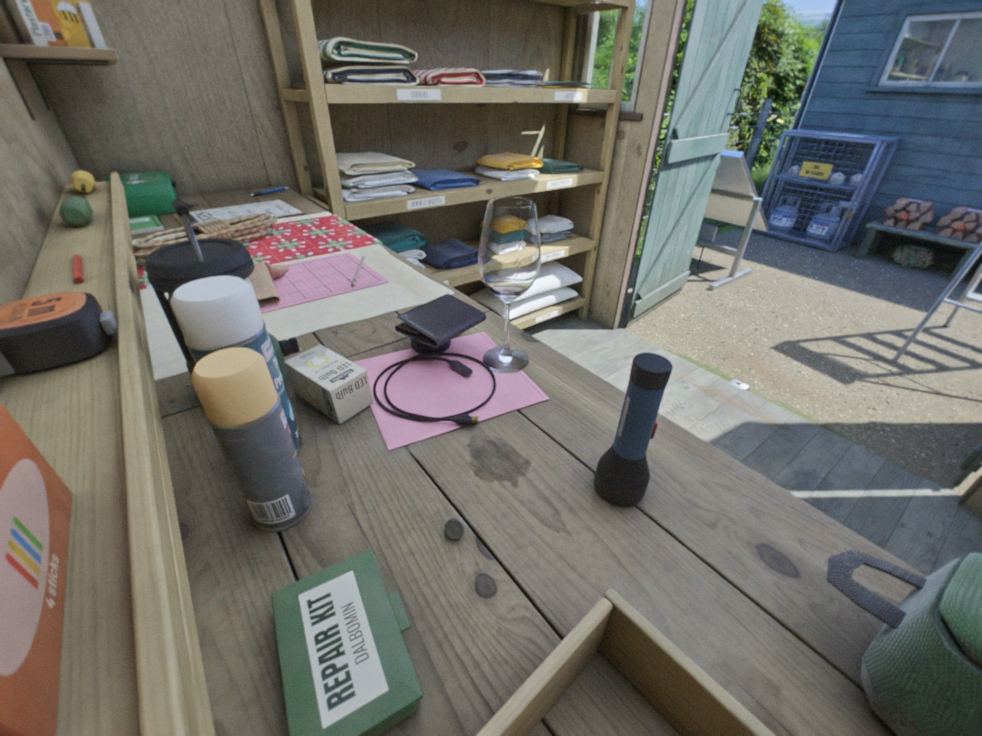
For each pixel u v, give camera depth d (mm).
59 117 1235
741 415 1927
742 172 2741
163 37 1292
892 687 257
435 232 2190
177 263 437
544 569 363
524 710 222
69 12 1092
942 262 3695
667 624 327
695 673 235
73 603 180
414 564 364
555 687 252
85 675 158
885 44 3543
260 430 330
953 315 2644
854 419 1927
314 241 1080
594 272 2550
